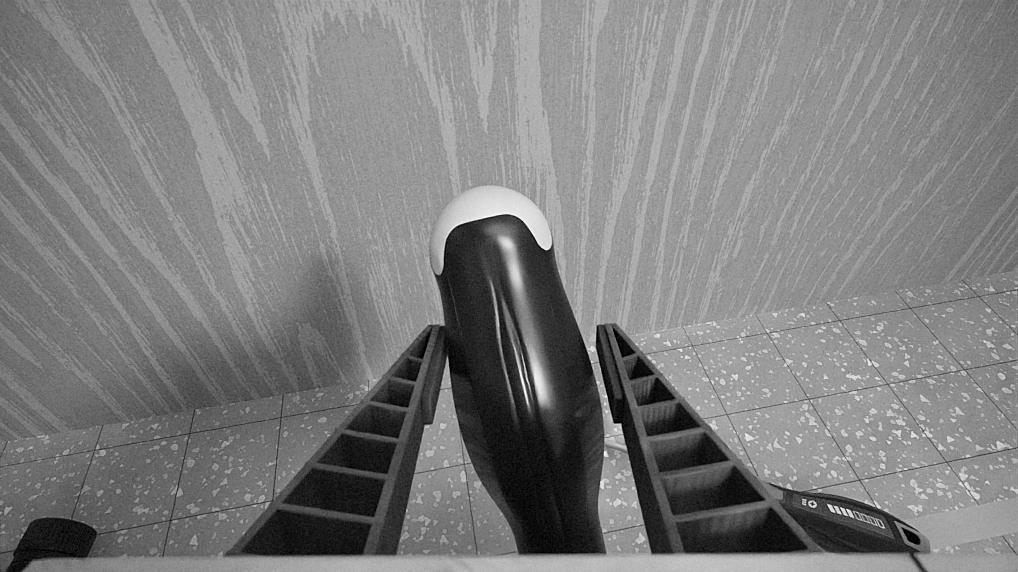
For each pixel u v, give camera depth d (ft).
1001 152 1.583
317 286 1.454
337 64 1.077
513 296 0.419
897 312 1.897
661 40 1.165
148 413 1.674
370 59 1.082
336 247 1.378
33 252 1.234
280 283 1.424
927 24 1.257
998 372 1.731
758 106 1.323
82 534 1.300
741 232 1.611
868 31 1.241
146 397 1.624
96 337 1.434
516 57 1.132
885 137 1.464
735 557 0.167
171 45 1.001
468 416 0.443
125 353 1.491
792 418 1.640
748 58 1.231
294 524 0.300
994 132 1.525
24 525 1.479
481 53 1.114
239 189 1.221
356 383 1.751
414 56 1.093
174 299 1.396
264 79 1.071
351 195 1.284
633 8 1.108
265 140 1.155
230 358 1.578
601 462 0.459
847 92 1.343
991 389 1.691
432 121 1.195
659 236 1.560
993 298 1.929
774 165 1.459
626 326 1.817
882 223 1.700
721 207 1.528
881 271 1.868
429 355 0.442
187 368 1.573
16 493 1.538
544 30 1.105
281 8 0.992
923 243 1.805
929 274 1.932
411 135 1.208
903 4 1.212
